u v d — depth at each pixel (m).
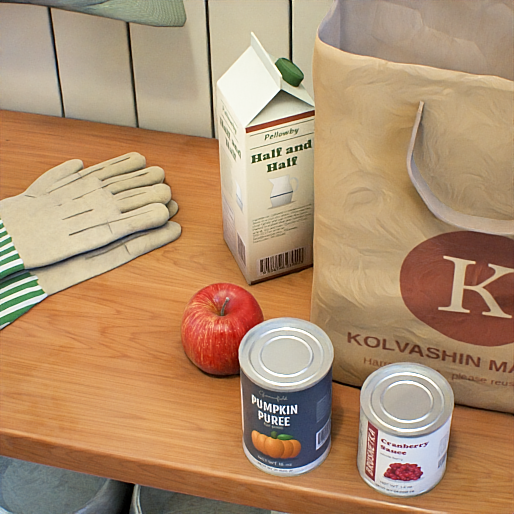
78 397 1.250
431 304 1.148
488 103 0.998
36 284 1.343
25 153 1.489
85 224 1.372
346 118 1.042
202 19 1.397
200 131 1.501
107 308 1.327
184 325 1.241
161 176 1.428
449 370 1.199
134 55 1.450
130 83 1.478
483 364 1.182
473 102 1.001
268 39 1.395
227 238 1.373
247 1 1.369
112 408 1.241
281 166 1.255
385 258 1.130
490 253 1.096
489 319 1.147
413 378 1.154
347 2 1.129
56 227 1.369
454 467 1.187
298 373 1.121
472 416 1.225
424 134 1.029
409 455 1.127
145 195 1.400
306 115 1.226
